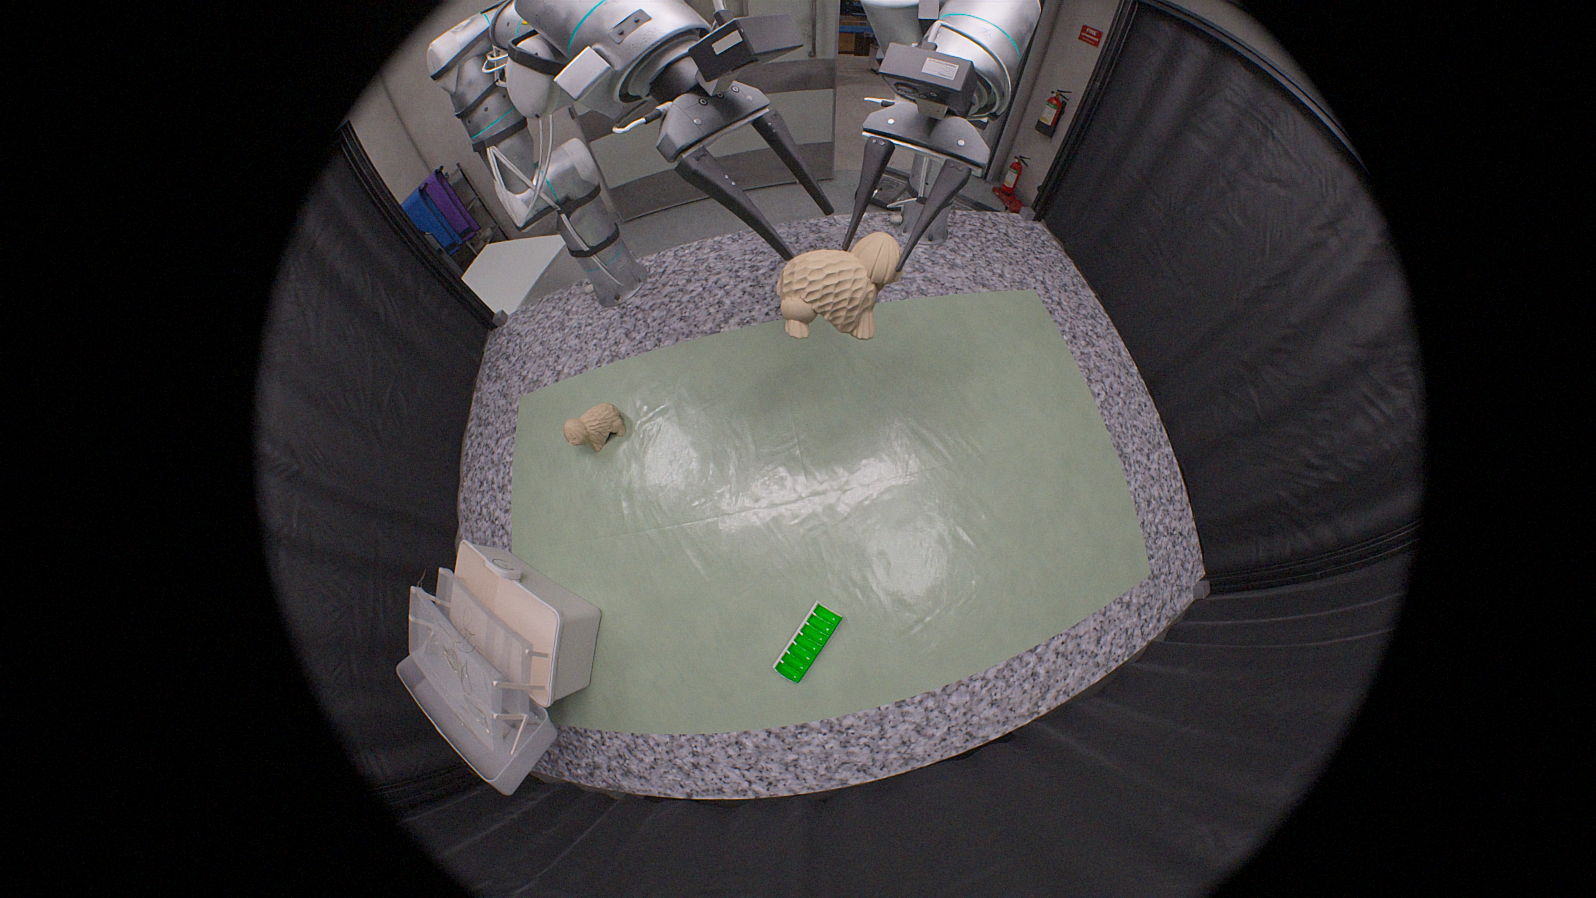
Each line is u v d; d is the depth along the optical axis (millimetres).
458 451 575
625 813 302
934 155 242
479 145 217
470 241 1248
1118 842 107
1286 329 270
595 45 93
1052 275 839
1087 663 497
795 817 343
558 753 372
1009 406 679
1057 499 614
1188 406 601
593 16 70
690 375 677
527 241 1028
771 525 583
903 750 448
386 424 319
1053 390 700
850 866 221
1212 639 361
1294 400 284
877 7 169
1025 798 272
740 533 576
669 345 702
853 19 3547
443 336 515
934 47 149
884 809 350
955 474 626
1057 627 526
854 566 565
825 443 637
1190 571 553
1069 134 614
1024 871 133
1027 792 282
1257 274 307
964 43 159
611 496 583
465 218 949
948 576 562
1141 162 482
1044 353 734
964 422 662
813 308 302
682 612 522
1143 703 347
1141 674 421
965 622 534
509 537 533
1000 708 474
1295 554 267
